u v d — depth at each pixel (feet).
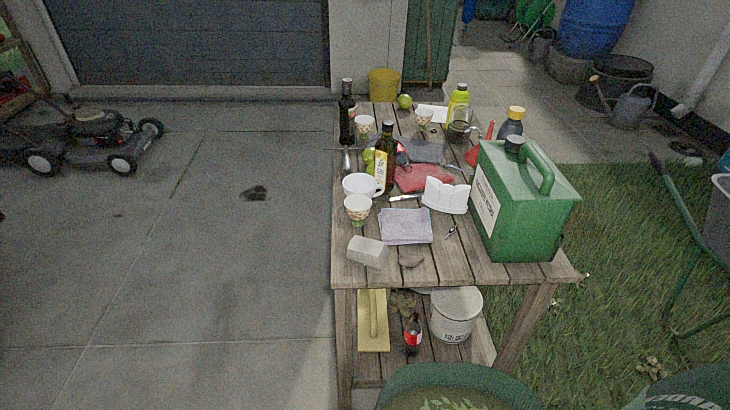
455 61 14.284
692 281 6.065
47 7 10.253
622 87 10.429
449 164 3.923
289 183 7.908
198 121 9.984
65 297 5.553
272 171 8.240
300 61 11.492
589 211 7.400
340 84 11.436
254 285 5.807
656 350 5.100
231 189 7.698
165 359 4.848
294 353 4.954
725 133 9.102
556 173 2.768
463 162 4.027
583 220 7.126
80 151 7.955
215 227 6.803
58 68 10.914
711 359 5.016
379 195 3.540
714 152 9.371
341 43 10.694
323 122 10.112
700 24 9.709
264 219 7.004
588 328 5.341
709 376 3.475
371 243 2.884
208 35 10.898
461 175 3.834
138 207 7.187
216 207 7.241
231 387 4.592
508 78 13.012
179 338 5.082
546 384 4.509
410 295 4.815
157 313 5.377
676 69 10.421
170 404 4.421
